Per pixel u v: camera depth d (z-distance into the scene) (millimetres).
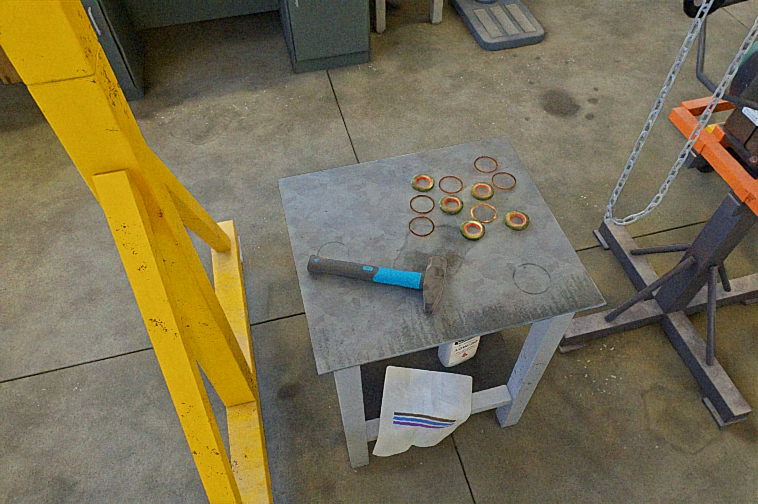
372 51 2781
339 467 1541
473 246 1127
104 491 1509
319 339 1001
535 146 2338
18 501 1496
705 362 1645
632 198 2150
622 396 1659
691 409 1632
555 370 1712
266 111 2500
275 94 2575
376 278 1055
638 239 2025
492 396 1454
